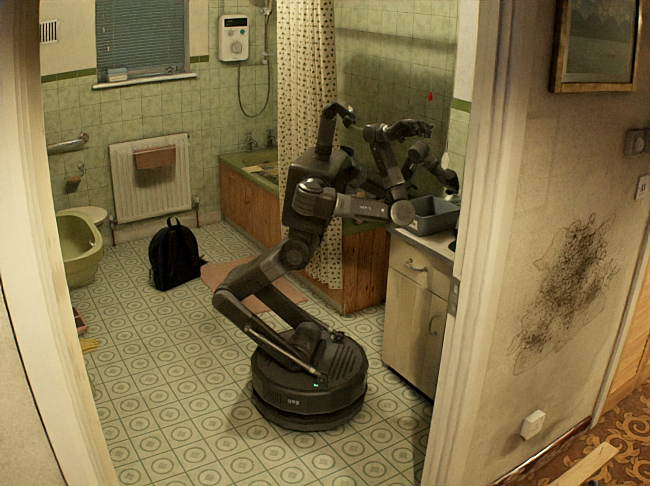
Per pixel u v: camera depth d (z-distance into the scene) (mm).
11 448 910
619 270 2032
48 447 961
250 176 3948
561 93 1444
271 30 4245
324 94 2787
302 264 2236
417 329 2556
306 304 3473
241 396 2666
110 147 3840
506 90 1316
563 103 1464
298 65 2899
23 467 937
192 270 3671
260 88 4384
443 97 3242
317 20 2671
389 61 3558
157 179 4139
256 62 4280
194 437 2387
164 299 3453
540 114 1422
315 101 2870
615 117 1647
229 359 2931
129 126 3900
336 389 2362
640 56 1628
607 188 1759
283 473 2228
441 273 2344
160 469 2190
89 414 1112
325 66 2734
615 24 1467
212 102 4202
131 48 3749
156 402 2580
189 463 2240
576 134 1548
